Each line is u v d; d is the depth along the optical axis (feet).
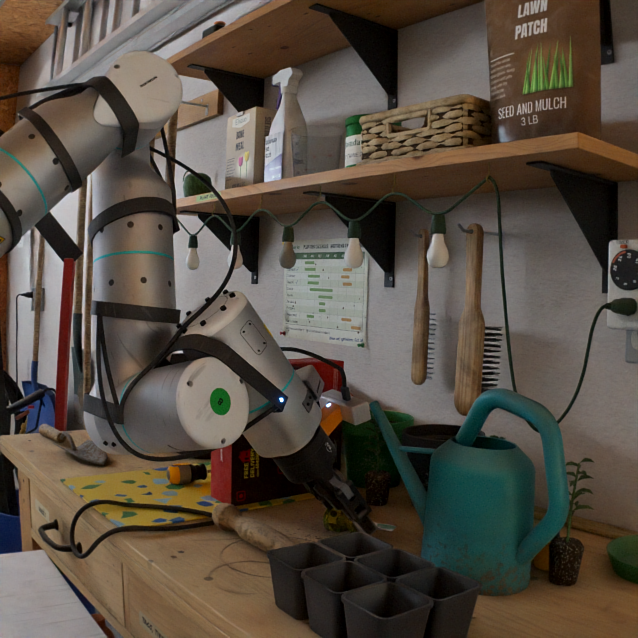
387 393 4.370
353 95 4.646
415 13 4.005
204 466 3.814
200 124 6.318
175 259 6.652
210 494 3.598
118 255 2.740
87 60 7.754
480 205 3.805
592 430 3.232
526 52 2.808
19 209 2.374
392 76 4.330
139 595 2.988
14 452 4.346
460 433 2.668
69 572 3.802
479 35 3.787
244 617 2.219
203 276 6.215
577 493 2.534
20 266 11.271
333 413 2.968
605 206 3.126
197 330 2.589
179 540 2.925
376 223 4.277
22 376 11.140
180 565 2.645
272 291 5.367
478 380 3.488
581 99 2.623
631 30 3.039
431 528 2.600
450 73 3.966
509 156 2.706
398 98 4.309
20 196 2.365
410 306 4.224
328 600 2.028
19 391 10.698
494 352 3.722
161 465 4.186
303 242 5.060
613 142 3.149
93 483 3.663
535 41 2.774
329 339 4.818
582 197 2.995
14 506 5.802
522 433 3.562
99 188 2.837
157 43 6.978
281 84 4.563
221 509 3.048
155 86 2.701
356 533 2.540
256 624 2.171
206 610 2.302
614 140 3.144
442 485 2.554
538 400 3.490
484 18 3.755
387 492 3.535
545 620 2.182
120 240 2.752
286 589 2.230
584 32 2.619
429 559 2.594
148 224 2.798
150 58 2.715
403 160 3.171
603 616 2.179
